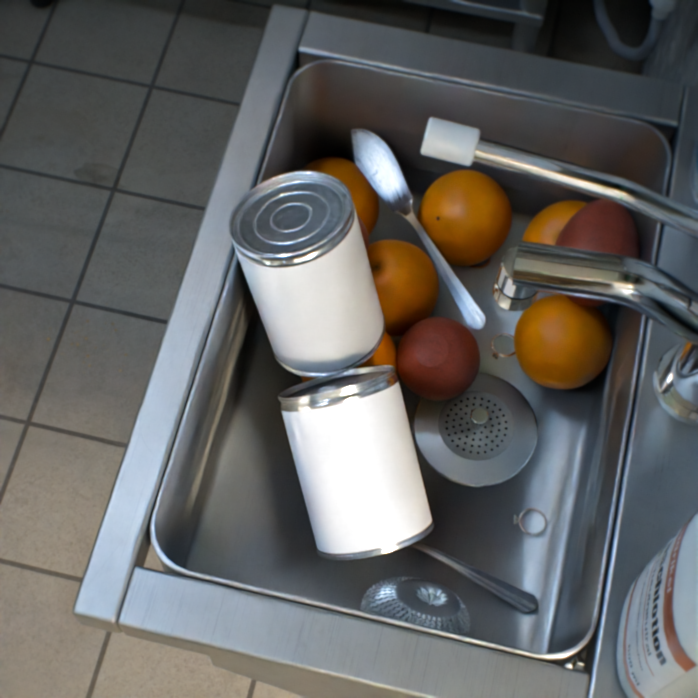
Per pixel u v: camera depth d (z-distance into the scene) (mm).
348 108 853
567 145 833
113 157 1796
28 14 1896
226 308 755
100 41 1877
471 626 804
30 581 1548
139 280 1717
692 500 694
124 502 690
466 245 858
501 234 863
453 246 862
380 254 838
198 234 758
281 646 659
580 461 848
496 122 829
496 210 852
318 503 757
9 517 1581
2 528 1575
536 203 904
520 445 849
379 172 866
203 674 1505
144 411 712
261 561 819
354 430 734
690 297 635
